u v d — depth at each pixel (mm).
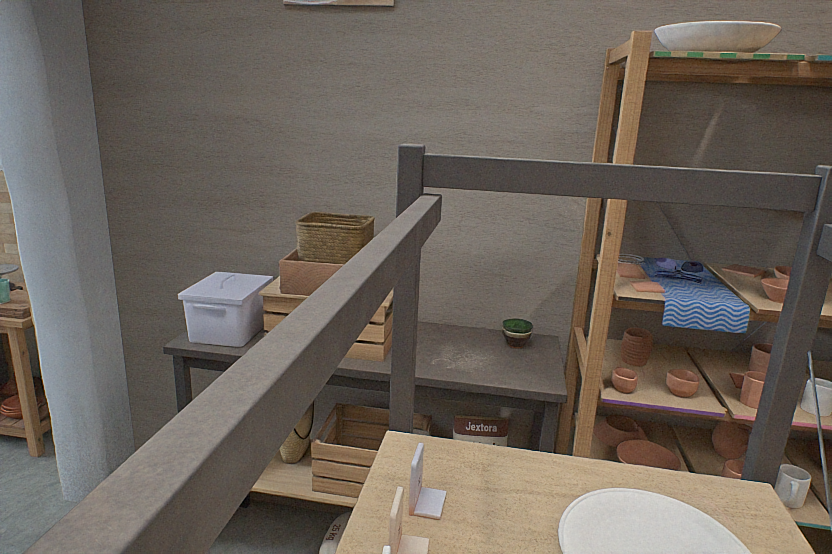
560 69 1940
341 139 2145
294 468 2272
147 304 2509
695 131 1918
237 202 2294
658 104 1915
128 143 2309
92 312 2389
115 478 170
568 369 2187
